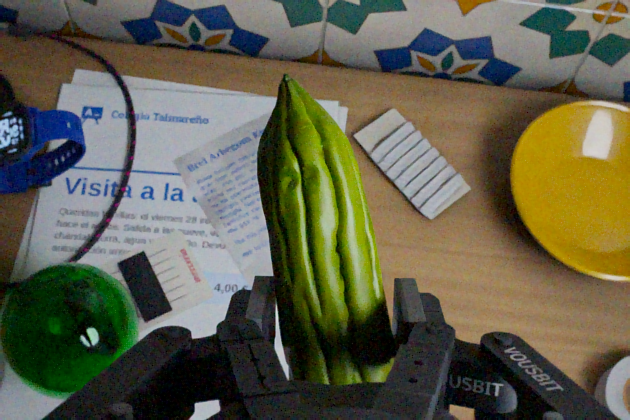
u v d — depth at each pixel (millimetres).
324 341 243
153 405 204
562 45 598
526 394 198
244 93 608
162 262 545
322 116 235
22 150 505
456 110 613
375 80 621
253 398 175
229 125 594
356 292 241
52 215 556
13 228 552
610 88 639
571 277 560
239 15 604
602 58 606
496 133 607
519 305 549
